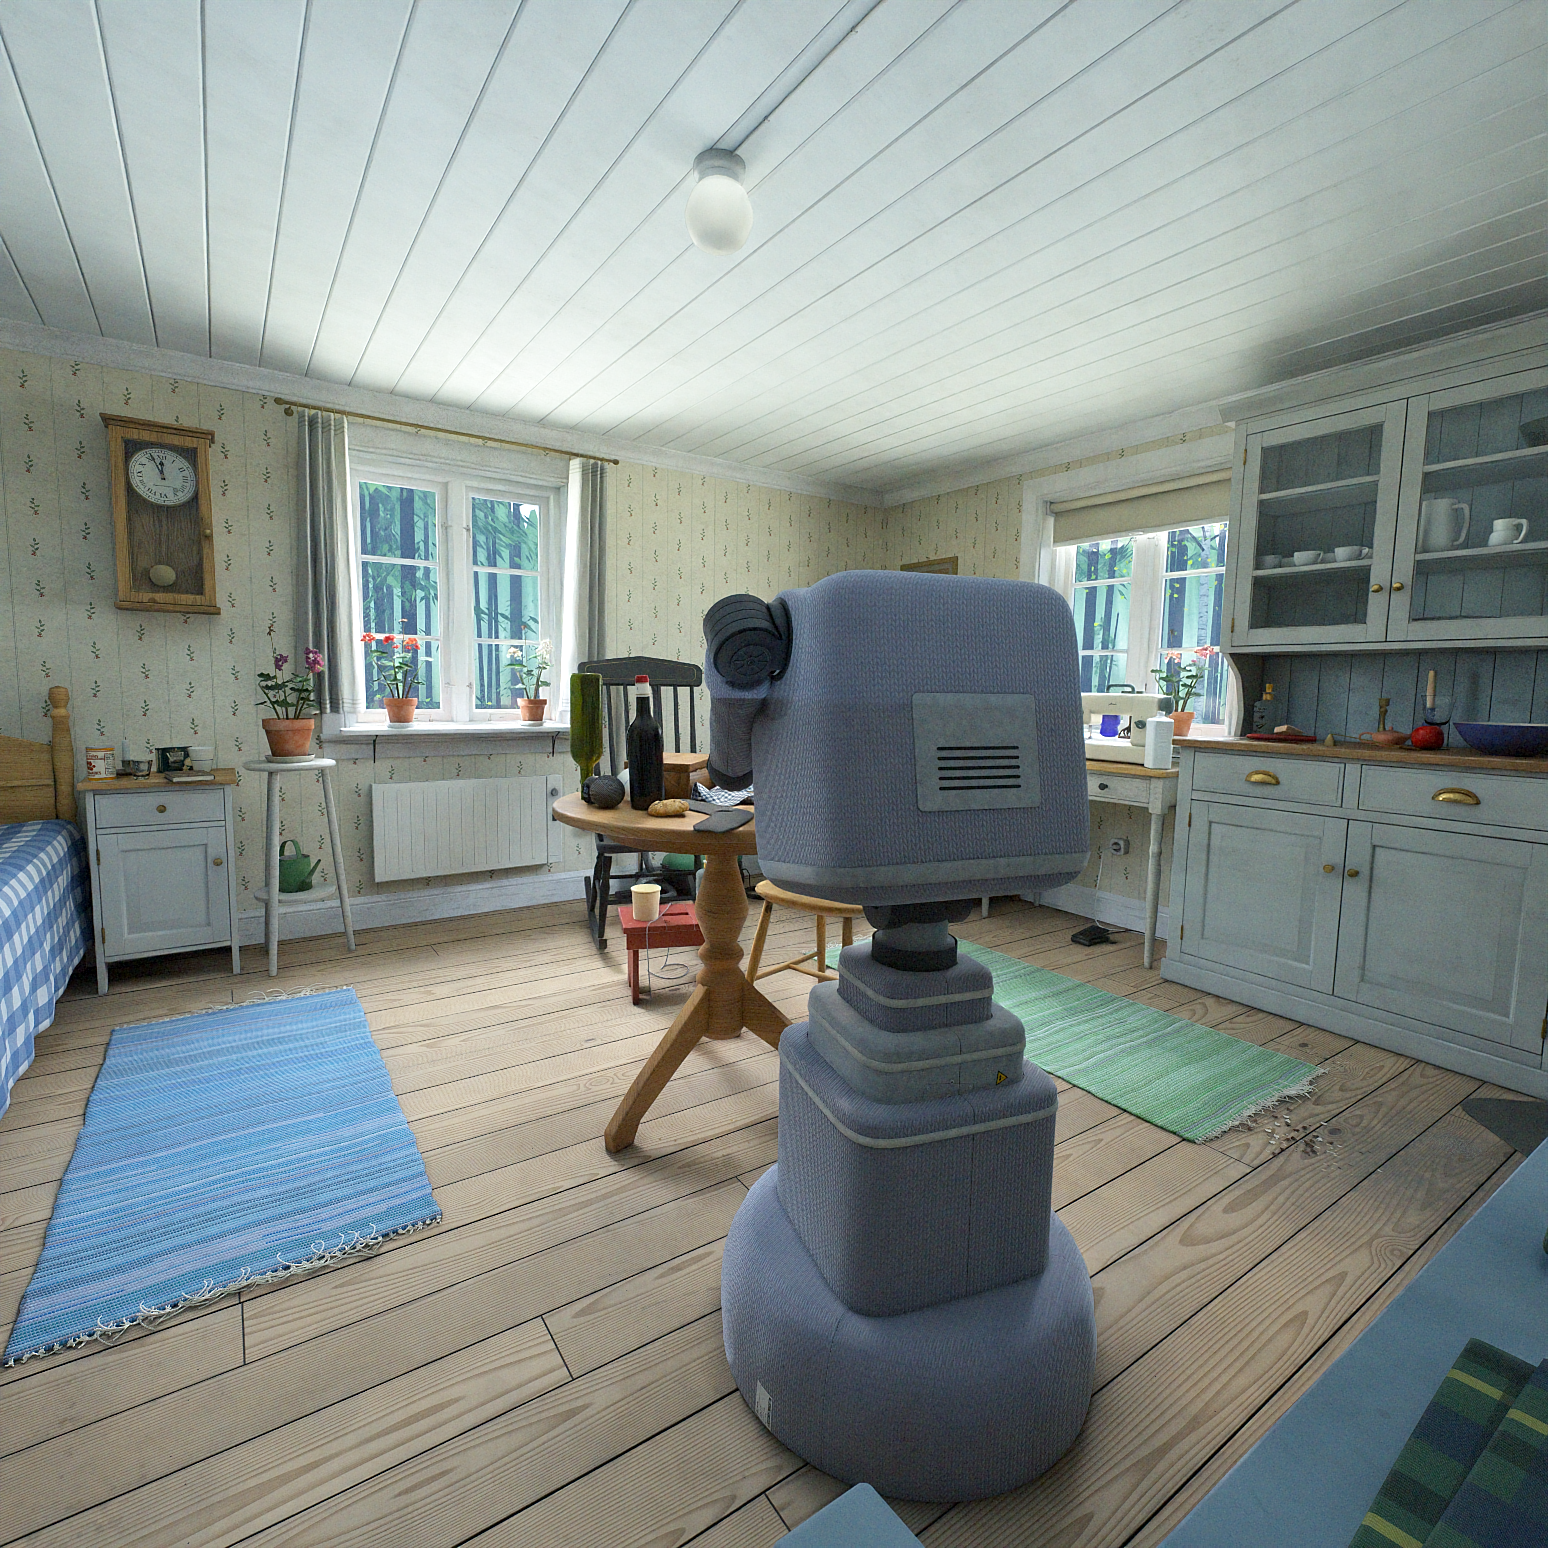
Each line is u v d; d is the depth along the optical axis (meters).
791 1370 1.067
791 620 1.144
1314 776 2.456
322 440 3.004
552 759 3.689
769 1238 1.226
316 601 3.072
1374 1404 0.633
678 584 3.965
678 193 1.816
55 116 1.595
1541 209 1.817
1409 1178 1.709
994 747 1.074
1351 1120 1.940
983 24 1.338
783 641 1.146
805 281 2.201
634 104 1.538
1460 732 2.258
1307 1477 0.573
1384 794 2.310
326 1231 1.481
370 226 1.968
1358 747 2.446
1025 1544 0.964
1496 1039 2.128
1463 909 2.174
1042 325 2.443
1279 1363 1.231
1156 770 2.888
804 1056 1.232
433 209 1.893
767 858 1.232
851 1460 1.024
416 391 3.092
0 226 1.994
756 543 4.195
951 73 1.447
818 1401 1.046
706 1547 0.956
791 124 1.586
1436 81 1.444
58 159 1.729
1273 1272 1.425
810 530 4.379
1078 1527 0.985
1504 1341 0.697
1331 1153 1.799
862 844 1.009
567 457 3.601
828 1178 1.129
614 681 3.535
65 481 2.671
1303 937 2.505
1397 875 2.294
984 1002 1.174
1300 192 1.772
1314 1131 1.885
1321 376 2.752
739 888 1.941
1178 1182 1.684
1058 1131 1.871
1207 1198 1.632
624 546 3.790
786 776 1.142
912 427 3.423
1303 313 2.336
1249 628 2.744
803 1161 1.214
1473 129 1.565
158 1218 1.509
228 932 2.749
